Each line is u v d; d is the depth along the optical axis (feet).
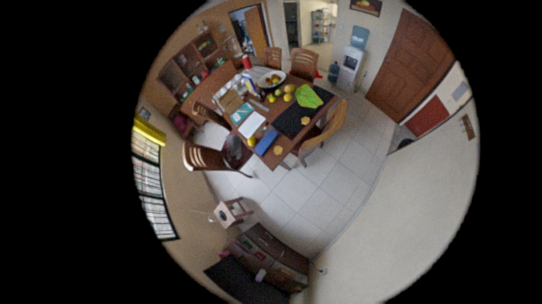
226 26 2.398
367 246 1.724
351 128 5.275
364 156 4.734
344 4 1.587
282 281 1.273
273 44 6.821
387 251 1.046
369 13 1.447
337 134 5.163
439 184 0.877
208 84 4.167
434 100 2.365
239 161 3.166
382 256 1.026
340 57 5.191
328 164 4.662
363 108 5.770
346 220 3.728
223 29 2.443
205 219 2.223
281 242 3.218
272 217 3.853
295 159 4.773
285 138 2.445
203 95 4.303
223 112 2.866
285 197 4.190
